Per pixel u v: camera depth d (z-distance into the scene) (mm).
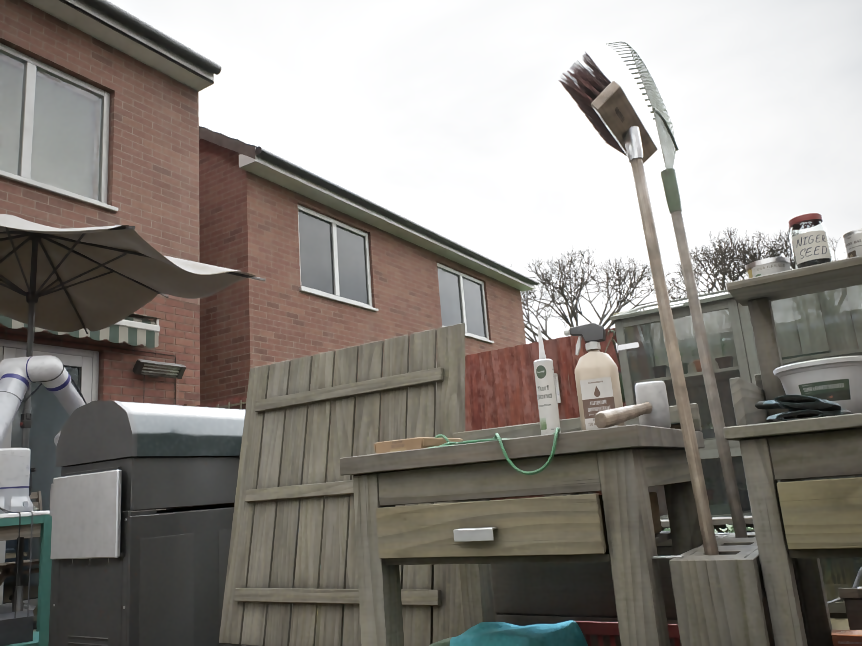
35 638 3052
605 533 1351
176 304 6977
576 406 4743
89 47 6672
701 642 1211
